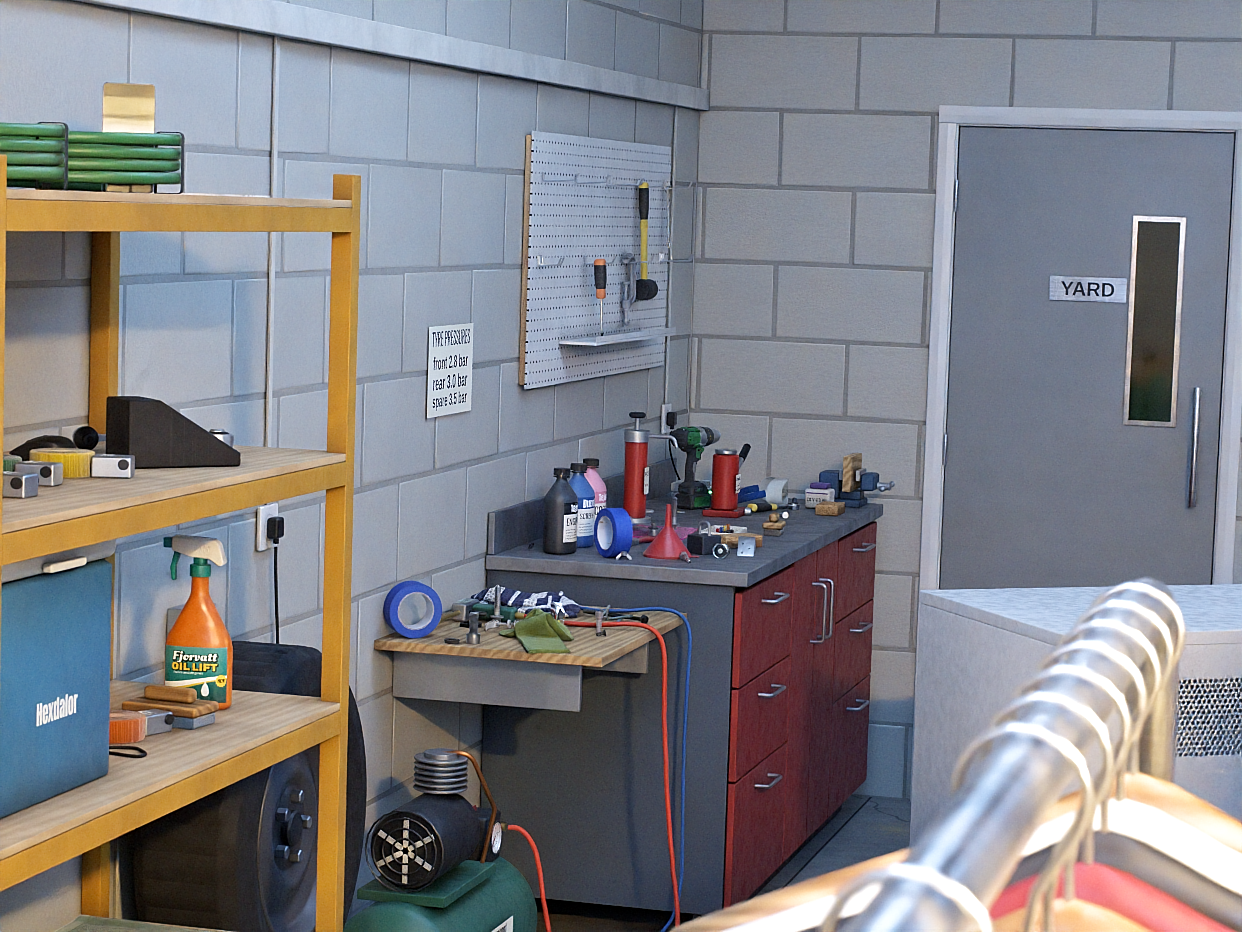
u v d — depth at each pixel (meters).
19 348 4.321
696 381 8.390
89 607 3.770
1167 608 1.233
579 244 7.114
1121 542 8.085
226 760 4.051
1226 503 7.980
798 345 8.295
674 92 7.914
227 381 5.096
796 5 8.216
